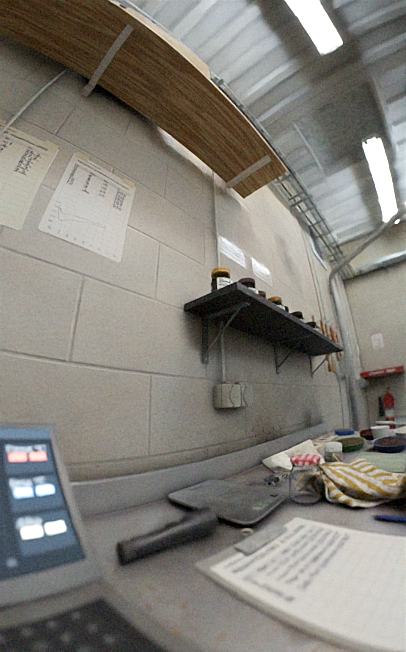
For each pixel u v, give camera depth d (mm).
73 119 554
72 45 462
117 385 495
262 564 222
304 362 1308
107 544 268
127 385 512
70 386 423
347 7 743
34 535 168
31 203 434
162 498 462
